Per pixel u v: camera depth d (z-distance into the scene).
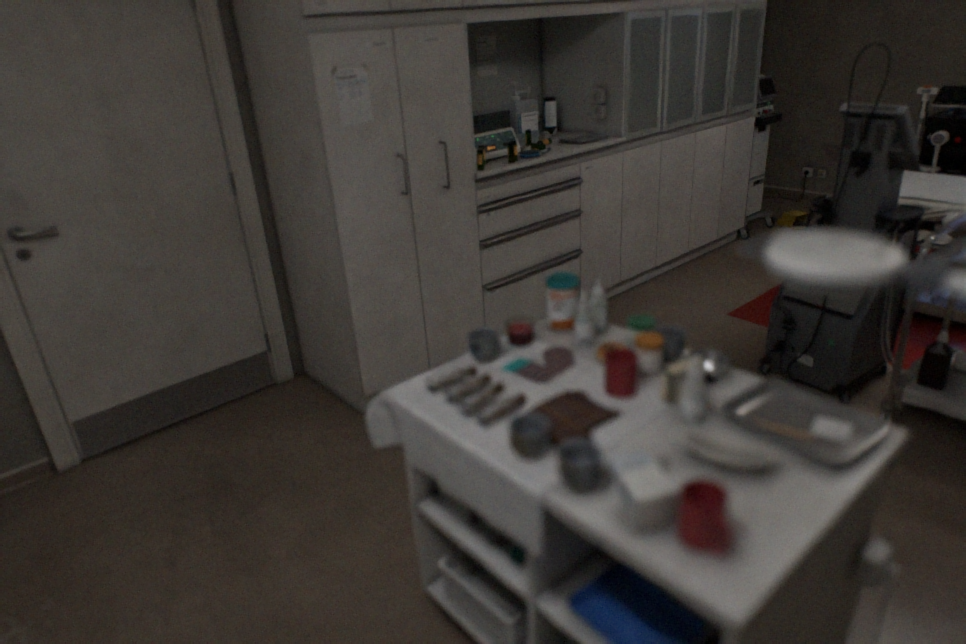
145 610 2.104
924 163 4.693
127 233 2.755
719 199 4.624
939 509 2.295
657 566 1.112
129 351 2.888
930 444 2.626
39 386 2.683
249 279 3.164
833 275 0.961
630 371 1.563
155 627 2.041
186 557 2.309
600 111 3.748
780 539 1.148
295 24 2.434
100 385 2.847
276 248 3.216
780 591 1.156
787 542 1.140
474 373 1.723
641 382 1.658
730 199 4.725
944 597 1.962
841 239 1.039
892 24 5.024
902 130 2.654
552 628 1.600
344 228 2.707
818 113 5.626
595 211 3.753
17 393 2.651
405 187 2.809
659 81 3.815
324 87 2.487
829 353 2.882
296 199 2.907
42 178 2.508
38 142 2.470
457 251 3.147
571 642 1.582
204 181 2.904
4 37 2.323
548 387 1.664
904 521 2.253
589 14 3.643
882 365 3.050
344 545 2.314
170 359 3.017
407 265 2.972
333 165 2.598
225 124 2.886
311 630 1.994
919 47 4.941
